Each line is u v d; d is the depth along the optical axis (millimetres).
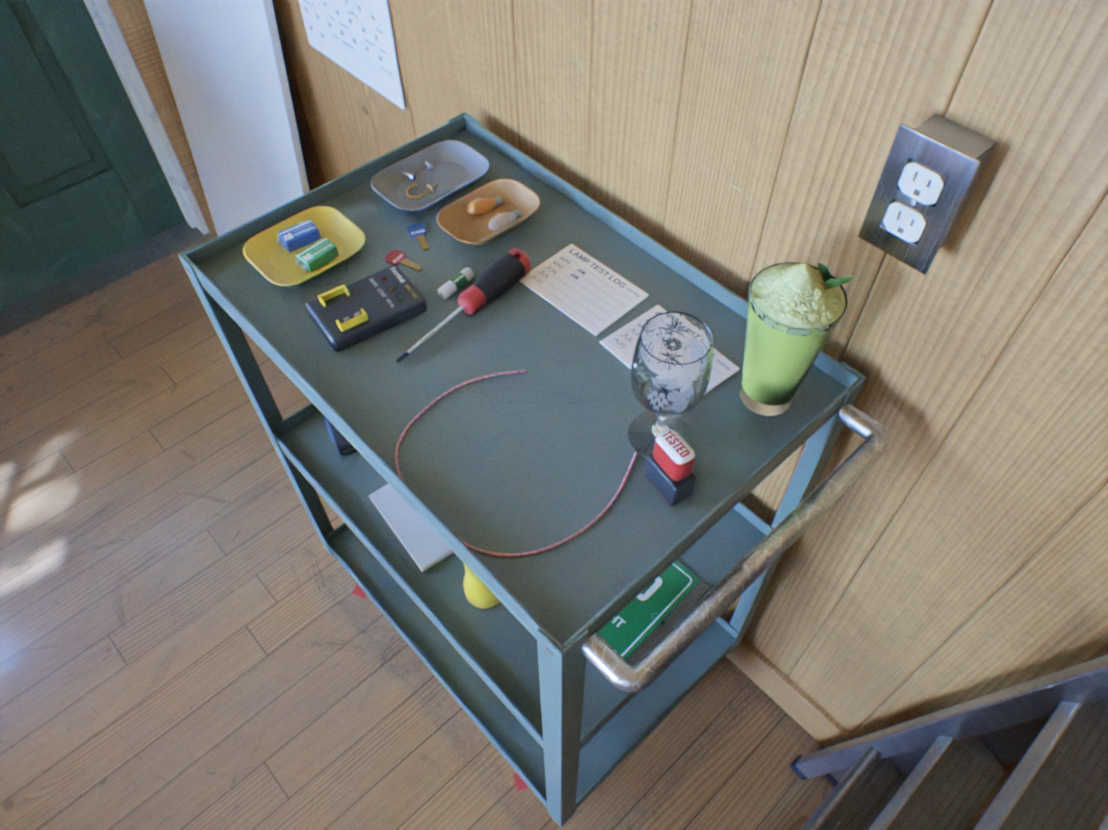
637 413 831
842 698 1309
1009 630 924
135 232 2203
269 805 1374
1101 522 749
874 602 1092
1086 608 820
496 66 1057
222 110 1757
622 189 1003
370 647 1544
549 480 781
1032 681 833
